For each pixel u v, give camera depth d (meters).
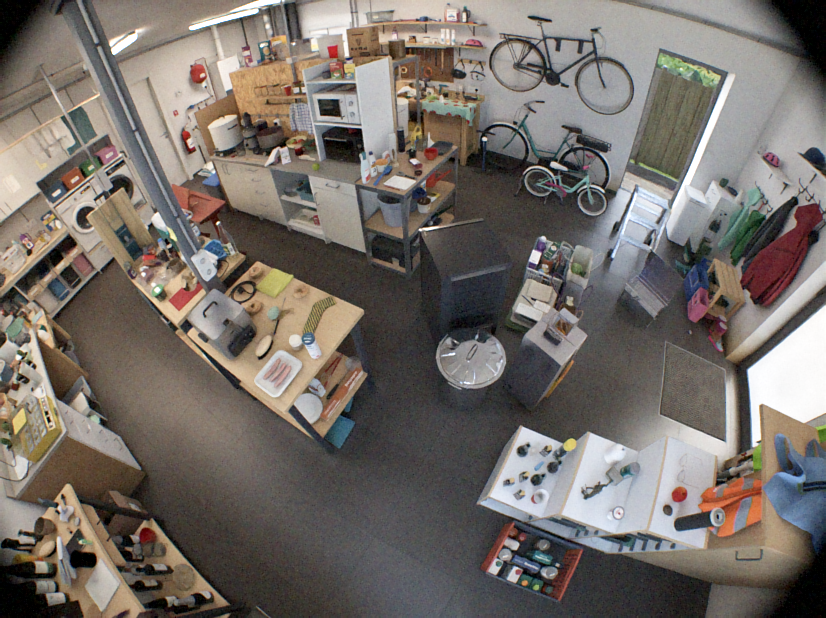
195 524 1.741
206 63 4.098
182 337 2.616
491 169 4.261
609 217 3.621
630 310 2.719
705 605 1.127
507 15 2.909
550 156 4.119
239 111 3.391
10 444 1.100
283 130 3.321
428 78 4.012
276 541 1.721
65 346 2.767
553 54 3.026
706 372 2.222
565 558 1.532
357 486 1.976
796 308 1.535
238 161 3.109
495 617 1.373
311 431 1.749
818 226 1.305
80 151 2.801
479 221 2.237
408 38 3.734
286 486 1.970
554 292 2.693
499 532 1.726
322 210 3.088
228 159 3.191
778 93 1.762
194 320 1.486
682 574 1.299
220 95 4.594
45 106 2.302
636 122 3.061
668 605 1.198
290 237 3.586
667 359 2.361
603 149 3.236
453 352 2.002
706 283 2.560
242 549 1.665
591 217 3.614
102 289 3.367
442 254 2.036
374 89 2.227
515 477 1.573
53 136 2.026
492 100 3.942
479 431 2.175
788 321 1.636
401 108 2.756
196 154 4.886
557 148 3.971
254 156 3.125
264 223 3.813
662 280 2.437
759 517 0.638
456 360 1.969
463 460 2.055
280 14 3.682
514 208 3.721
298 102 2.895
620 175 3.695
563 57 2.990
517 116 3.938
